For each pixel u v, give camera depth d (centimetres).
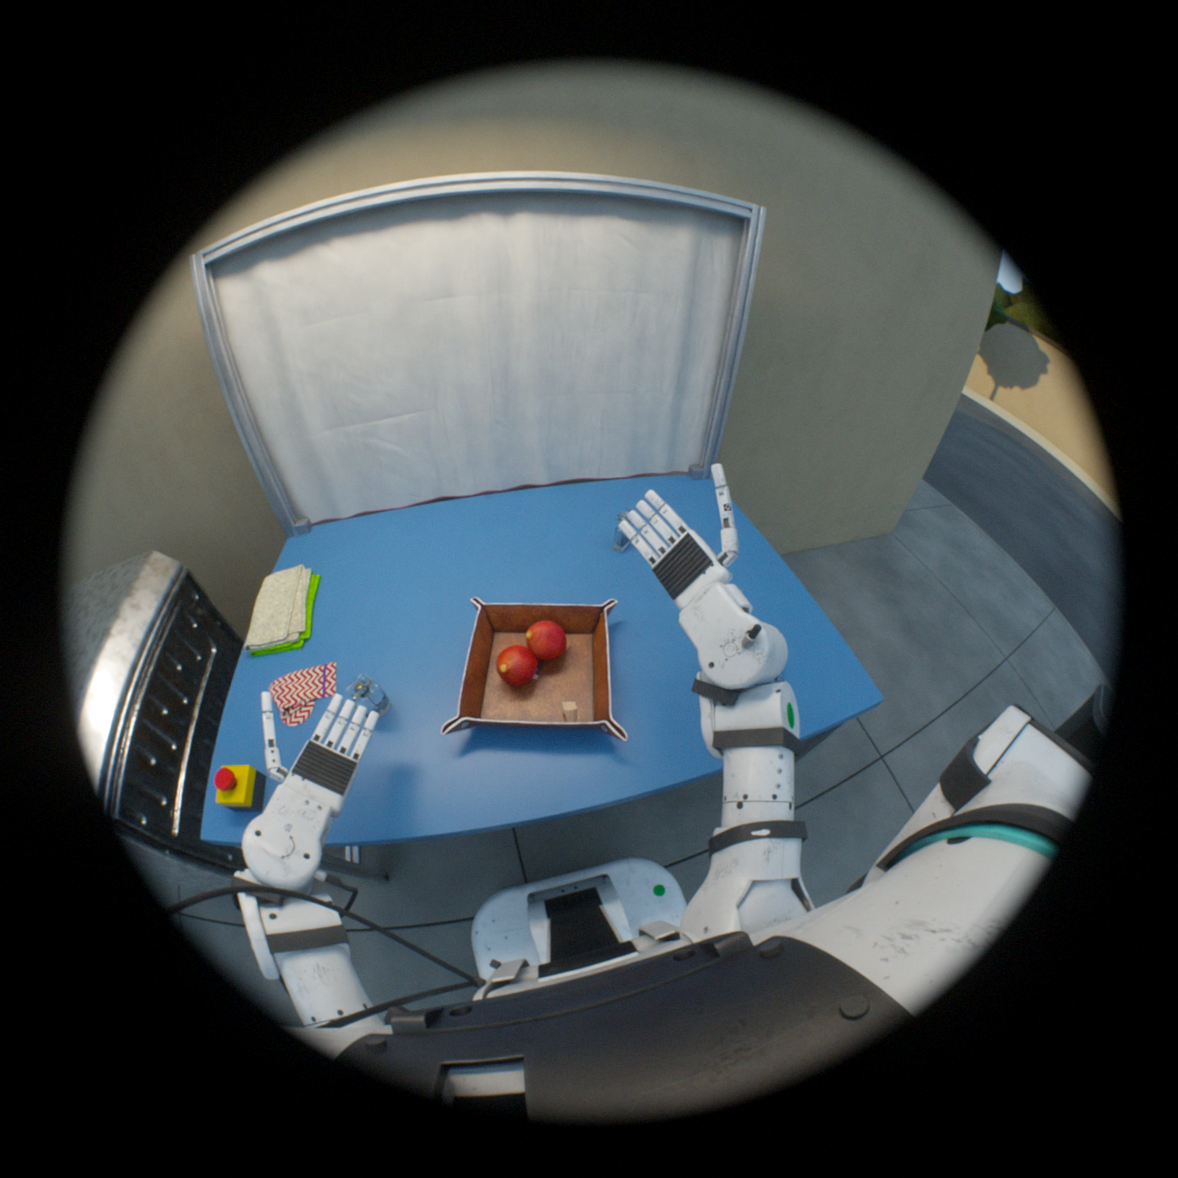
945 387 159.5
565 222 65.0
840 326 123.6
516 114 54.5
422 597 82.3
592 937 43.9
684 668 72.3
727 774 37.0
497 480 109.6
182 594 74.8
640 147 67.8
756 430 153.4
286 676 65.2
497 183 52.3
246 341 60.4
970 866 5.8
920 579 215.1
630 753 60.5
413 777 55.3
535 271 71.7
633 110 58.1
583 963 32.7
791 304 113.9
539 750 60.3
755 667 37.0
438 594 83.1
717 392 103.0
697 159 72.0
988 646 174.6
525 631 76.3
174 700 63.0
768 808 32.1
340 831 47.4
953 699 150.7
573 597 84.0
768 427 153.7
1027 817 5.3
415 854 107.6
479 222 60.5
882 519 233.5
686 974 7.2
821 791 125.8
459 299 72.6
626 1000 6.5
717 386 101.8
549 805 54.1
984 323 128.8
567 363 91.0
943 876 6.1
